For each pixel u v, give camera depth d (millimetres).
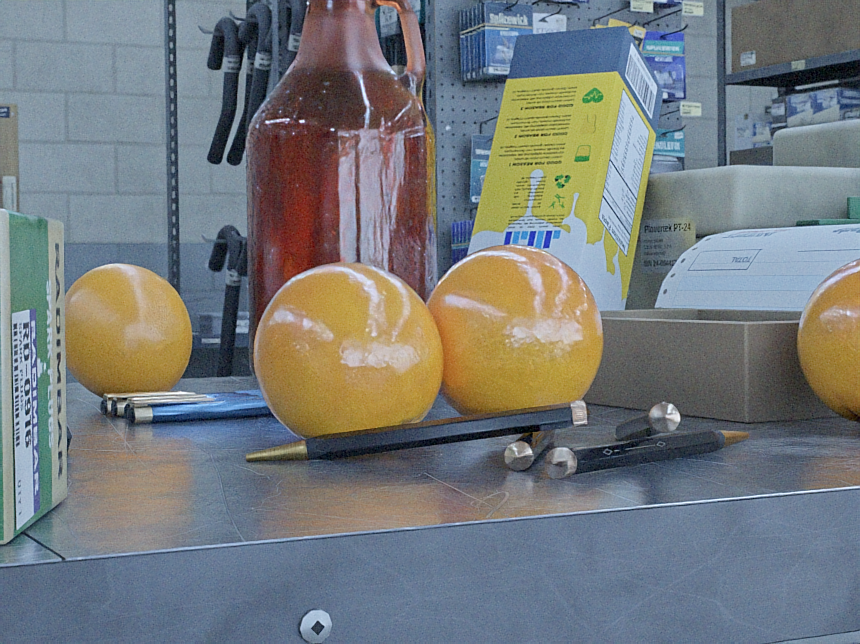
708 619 522
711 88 7909
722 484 561
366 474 601
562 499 528
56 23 6445
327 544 460
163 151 6655
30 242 482
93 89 6518
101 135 6535
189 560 442
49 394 510
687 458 641
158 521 491
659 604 513
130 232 6598
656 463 625
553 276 679
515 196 1136
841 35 5024
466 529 481
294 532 467
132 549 441
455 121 3268
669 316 1085
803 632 540
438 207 3254
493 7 3161
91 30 6509
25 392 470
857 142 1224
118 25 6559
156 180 6644
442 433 644
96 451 693
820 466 609
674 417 583
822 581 543
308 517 496
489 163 1159
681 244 1169
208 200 6747
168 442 728
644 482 569
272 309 662
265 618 452
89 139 6513
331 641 462
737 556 527
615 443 609
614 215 1141
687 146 7850
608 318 895
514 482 573
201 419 835
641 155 1188
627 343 878
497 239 1126
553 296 673
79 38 6487
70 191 6484
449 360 678
